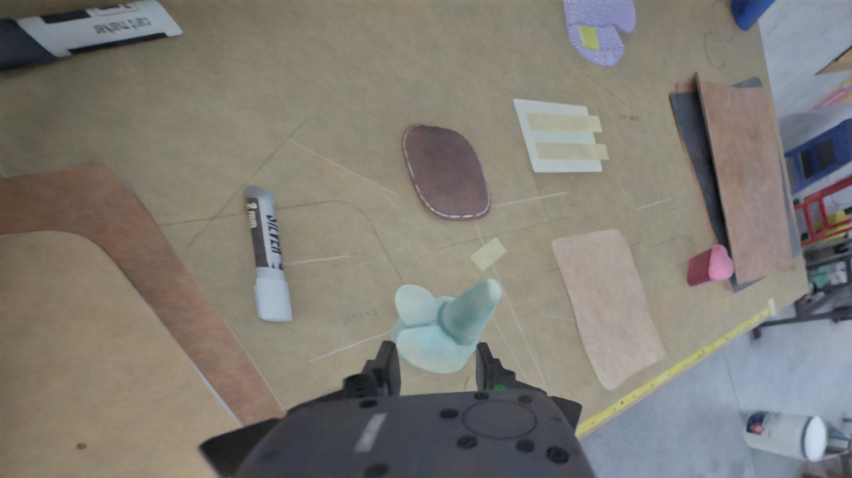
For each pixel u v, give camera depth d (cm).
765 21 80.6
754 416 209.4
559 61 41.8
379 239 32.1
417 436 8.3
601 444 152.3
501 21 37.8
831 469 285.9
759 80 64.0
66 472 22.5
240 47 26.6
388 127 32.2
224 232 26.5
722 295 61.2
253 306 27.5
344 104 30.3
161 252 24.6
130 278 23.9
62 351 22.2
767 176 66.1
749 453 217.6
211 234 26.1
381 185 32.1
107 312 23.2
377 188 31.9
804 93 137.1
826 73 124.9
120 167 23.6
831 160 229.7
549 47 41.0
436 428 8.8
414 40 33.2
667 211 52.9
